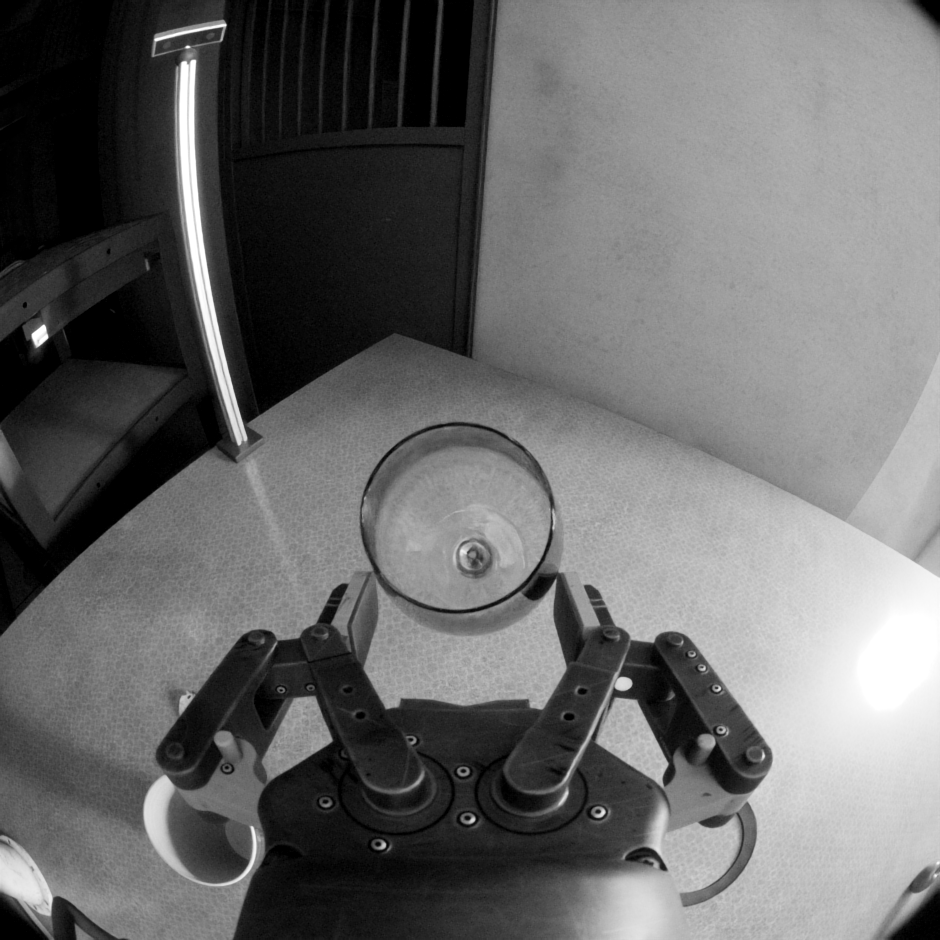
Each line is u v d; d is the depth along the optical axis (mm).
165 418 806
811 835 212
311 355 1308
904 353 428
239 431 614
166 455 1621
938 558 813
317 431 670
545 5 423
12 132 1278
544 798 61
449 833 58
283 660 110
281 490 573
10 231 2114
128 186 1434
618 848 51
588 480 623
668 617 457
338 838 55
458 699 384
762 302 564
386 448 649
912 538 966
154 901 142
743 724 74
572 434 700
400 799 61
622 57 440
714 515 580
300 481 588
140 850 188
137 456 1601
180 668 364
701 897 196
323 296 1132
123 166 1373
